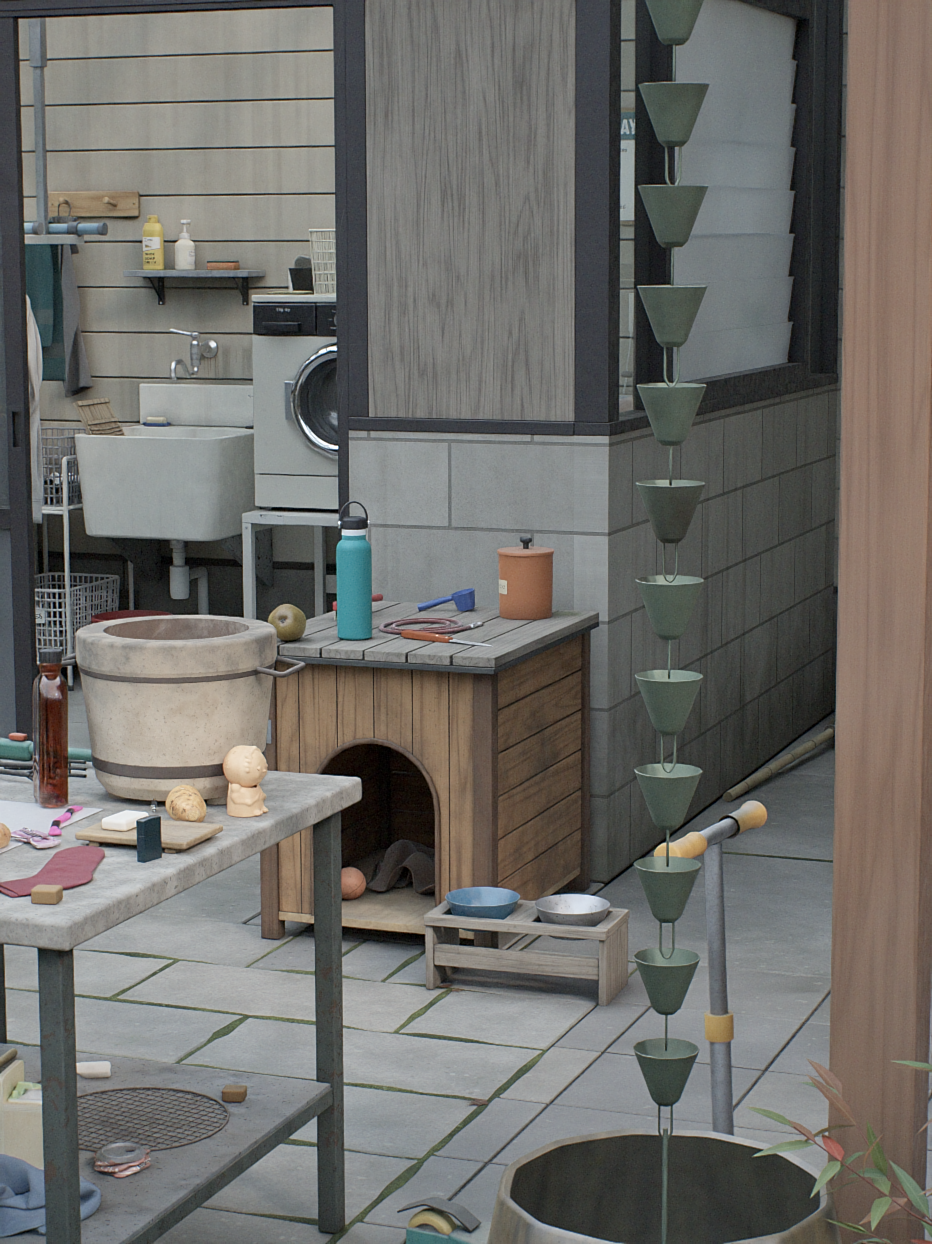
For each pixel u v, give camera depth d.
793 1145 1.908
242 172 8.427
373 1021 4.820
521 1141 4.170
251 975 5.123
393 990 5.017
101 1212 3.250
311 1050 4.647
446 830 5.212
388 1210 3.875
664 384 2.771
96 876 3.144
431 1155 4.109
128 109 8.543
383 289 5.840
